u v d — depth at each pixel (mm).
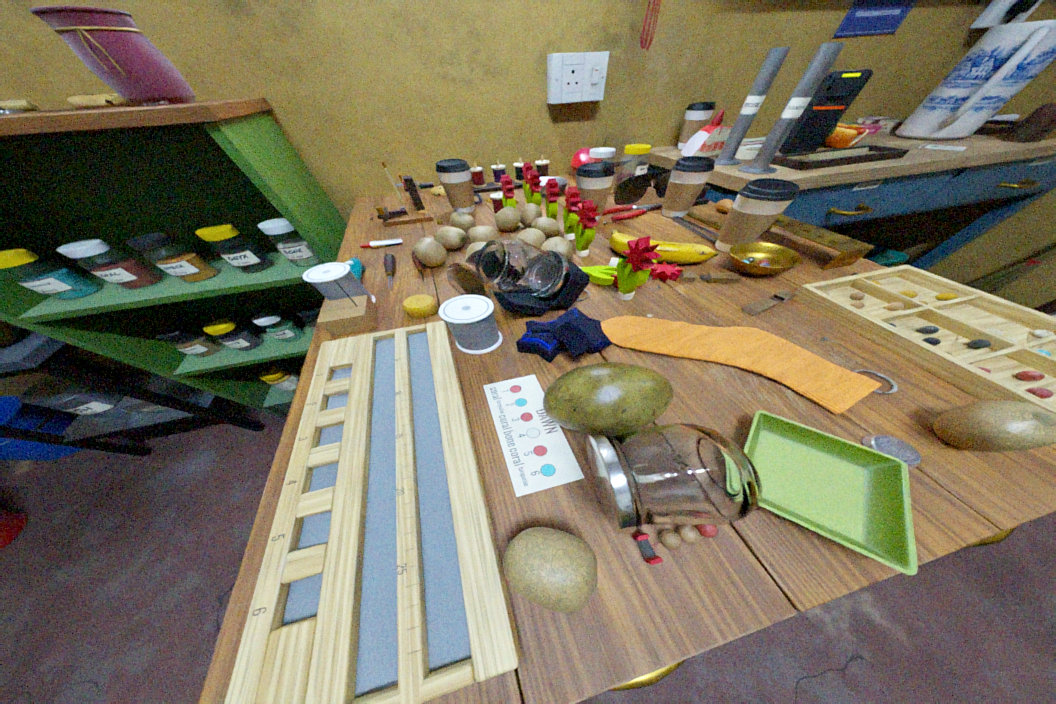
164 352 766
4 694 612
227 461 976
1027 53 553
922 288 336
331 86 544
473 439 225
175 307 836
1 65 439
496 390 257
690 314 327
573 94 624
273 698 124
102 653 651
